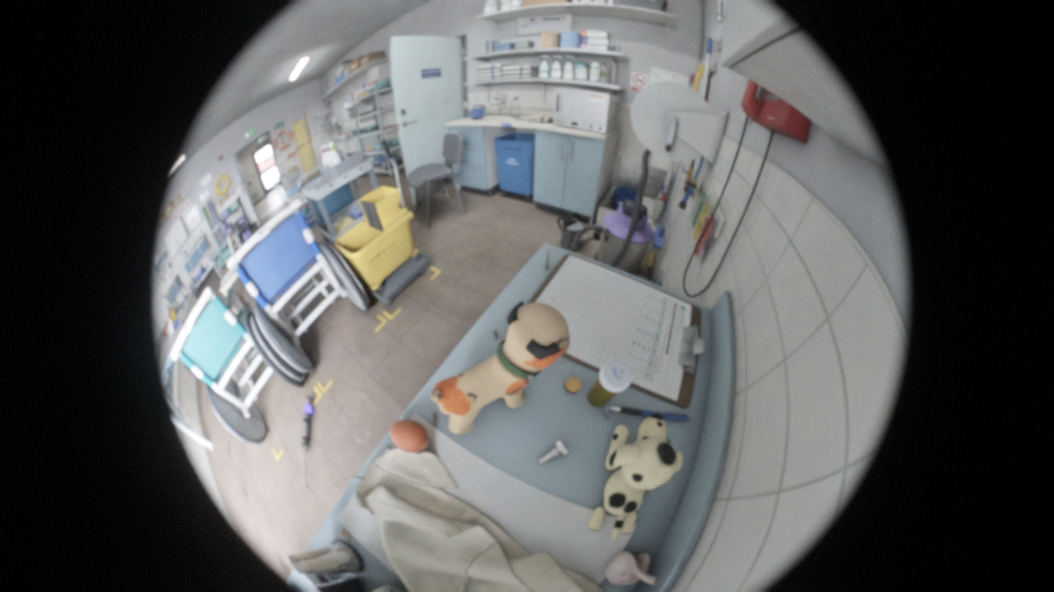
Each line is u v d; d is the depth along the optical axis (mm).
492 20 1345
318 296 1563
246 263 604
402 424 237
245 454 483
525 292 444
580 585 119
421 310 1525
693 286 648
